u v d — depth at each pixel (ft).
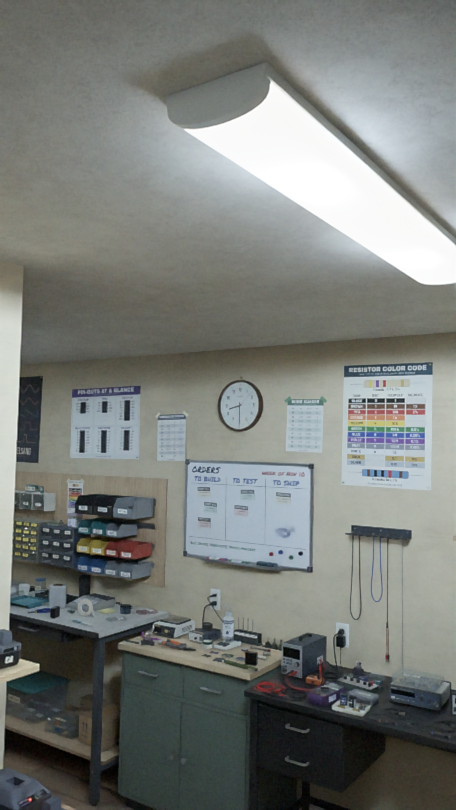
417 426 10.828
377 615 10.985
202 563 12.946
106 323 10.491
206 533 12.902
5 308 7.033
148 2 2.895
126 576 13.164
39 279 7.784
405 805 10.534
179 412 13.497
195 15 2.975
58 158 4.488
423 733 8.594
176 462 13.454
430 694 9.340
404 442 10.928
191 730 10.927
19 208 5.455
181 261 6.912
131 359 14.295
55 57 3.320
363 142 4.164
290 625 11.833
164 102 3.730
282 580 11.978
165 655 11.234
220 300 8.697
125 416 14.277
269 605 12.088
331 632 11.403
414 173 4.612
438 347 10.729
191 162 4.507
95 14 2.982
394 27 3.030
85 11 2.963
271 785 10.829
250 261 6.860
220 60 3.315
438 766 10.301
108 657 14.092
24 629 12.756
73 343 12.617
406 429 10.924
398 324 10.088
